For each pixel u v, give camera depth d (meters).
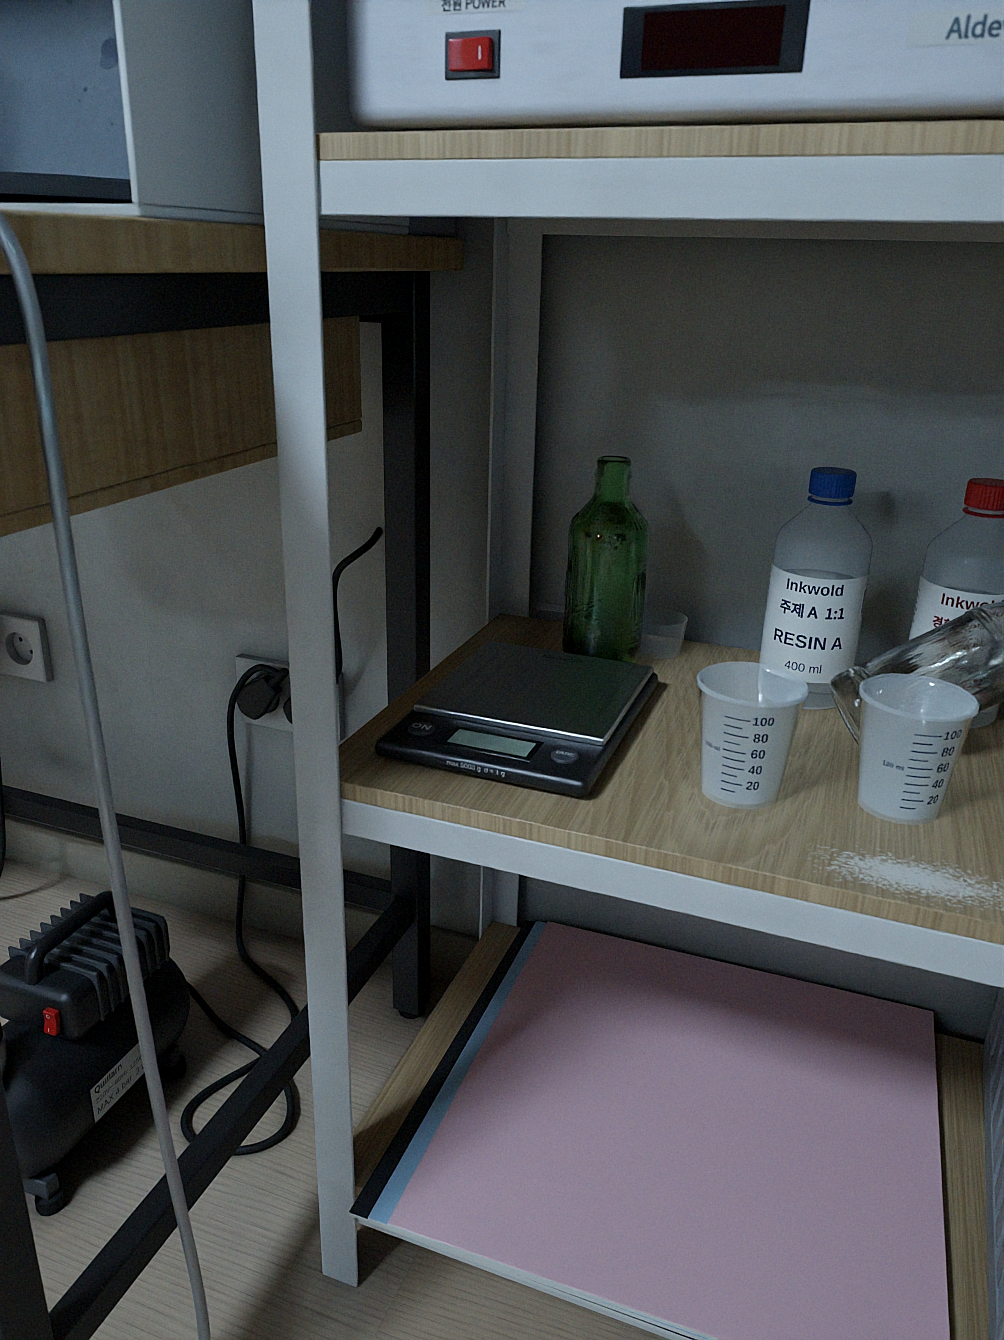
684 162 0.437
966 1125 0.808
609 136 0.445
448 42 0.479
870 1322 0.643
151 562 1.071
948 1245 0.708
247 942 1.160
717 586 0.861
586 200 0.457
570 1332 0.747
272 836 1.140
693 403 0.817
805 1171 0.749
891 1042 0.875
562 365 0.845
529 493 0.874
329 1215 0.758
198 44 0.499
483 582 0.939
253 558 1.023
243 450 0.657
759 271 0.768
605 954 0.977
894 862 0.550
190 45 0.494
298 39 0.475
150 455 0.573
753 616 0.858
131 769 1.185
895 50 0.419
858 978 0.937
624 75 0.457
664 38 0.447
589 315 0.824
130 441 0.556
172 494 1.032
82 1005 0.835
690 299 0.792
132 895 1.240
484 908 1.017
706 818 0.589
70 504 0.522
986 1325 0.655
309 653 0.592
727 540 0.845
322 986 0.680
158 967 0.922
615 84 0.461
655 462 0.844
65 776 1.230
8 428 0.478
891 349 0.753
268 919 1.174
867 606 0.822
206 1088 0.948
